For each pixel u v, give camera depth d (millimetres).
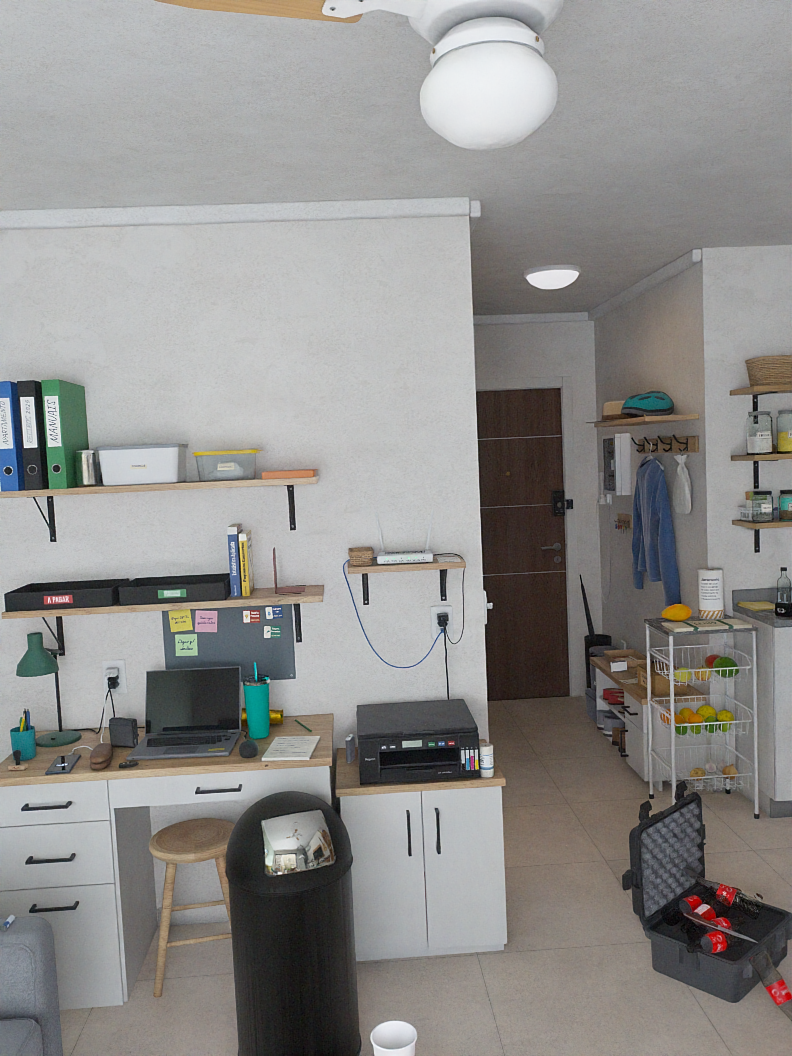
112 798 2768
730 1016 2633
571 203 3283
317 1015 2406
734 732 3981
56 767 2786
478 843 2931
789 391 4051
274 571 3072
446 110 1247
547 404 5954
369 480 3224
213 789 2784
